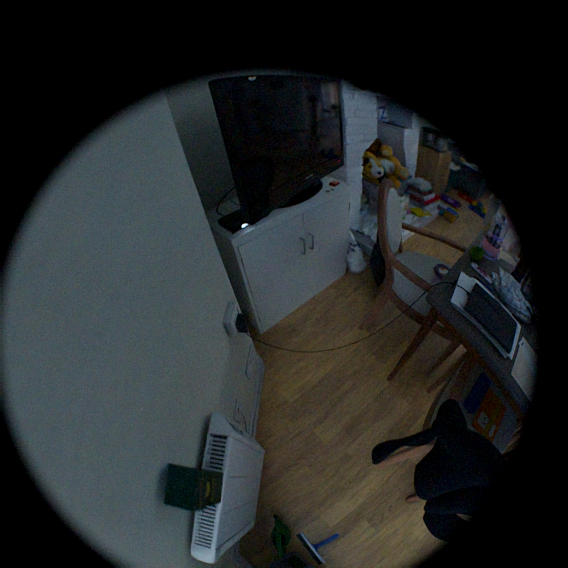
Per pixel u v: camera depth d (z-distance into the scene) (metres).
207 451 0.613
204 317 0.680
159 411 0.465
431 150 1.763
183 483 0.410
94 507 0.237
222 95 0.434
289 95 0.589
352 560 0.816
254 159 0.714
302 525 0.989
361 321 1.551
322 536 0.936
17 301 0.154
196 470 0.422
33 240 0.161
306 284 1.549
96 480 0.261
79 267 0.250
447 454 0.424
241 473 0.720
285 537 0.881
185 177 0.483
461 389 0.629
